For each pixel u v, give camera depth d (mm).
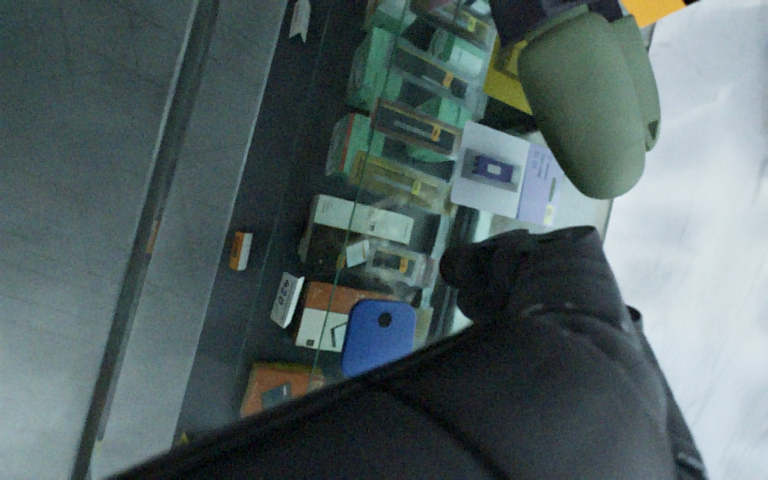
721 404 199
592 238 52
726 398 200
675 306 180
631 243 165
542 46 119
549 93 122
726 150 186
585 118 120
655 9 148
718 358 195
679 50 168
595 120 120
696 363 189
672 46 166
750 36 186
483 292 94
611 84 118
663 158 169
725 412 201
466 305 97
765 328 210
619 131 121
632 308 66
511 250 64
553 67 118
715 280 190
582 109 119
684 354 185
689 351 186
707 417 195
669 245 175
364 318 119
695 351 188
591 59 116
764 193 200
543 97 124
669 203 173
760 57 191
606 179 126
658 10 148
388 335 122
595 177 127
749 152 193
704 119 178
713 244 187
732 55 182
